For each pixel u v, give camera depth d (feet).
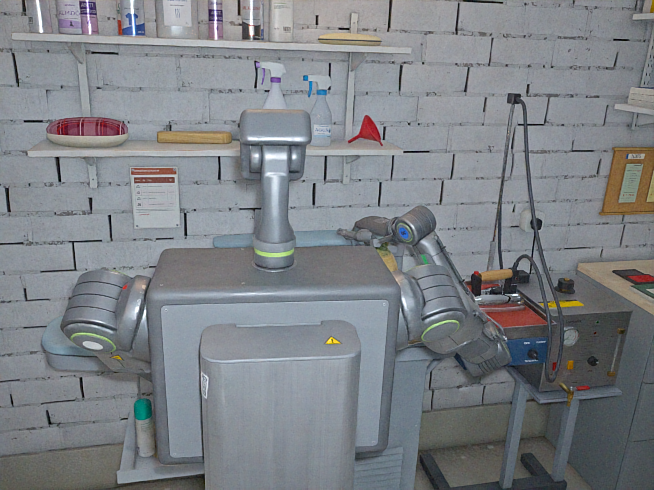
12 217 6.315
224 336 2.461
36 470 7.349
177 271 2.782
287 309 2.669
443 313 3.037
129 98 6.165
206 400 2.372
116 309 2.839
